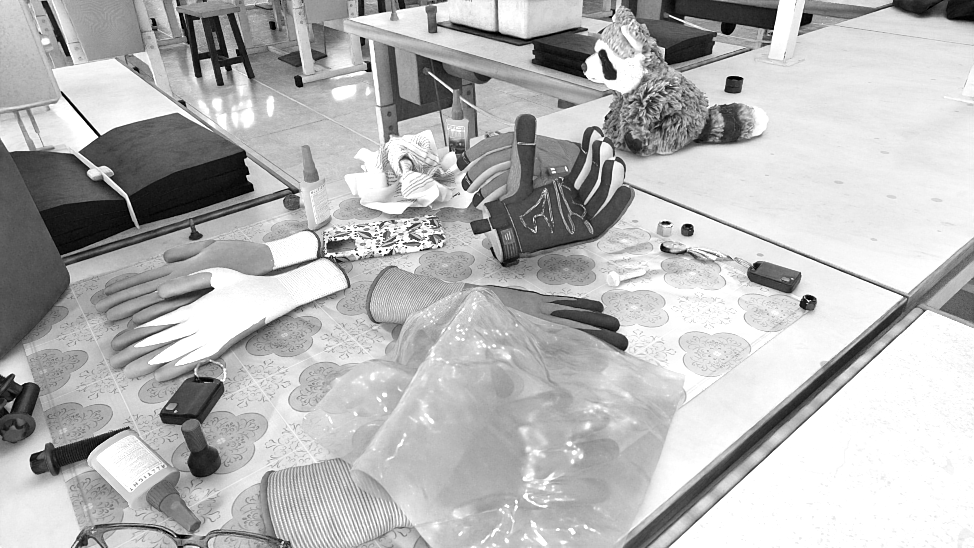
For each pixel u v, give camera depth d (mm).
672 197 901
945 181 918
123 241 839
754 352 614
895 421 534
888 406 549
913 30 1697
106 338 661
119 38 3302
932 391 563
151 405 575
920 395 559
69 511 482
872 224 818
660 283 717
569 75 1433
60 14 3151
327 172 2903
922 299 780
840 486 481
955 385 568
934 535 444
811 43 1612
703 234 809
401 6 4773
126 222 867
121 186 878
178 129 1013
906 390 565
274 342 647
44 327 681
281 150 3151
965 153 1001
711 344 624
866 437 521
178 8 4077
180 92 4049
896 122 1124
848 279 714
